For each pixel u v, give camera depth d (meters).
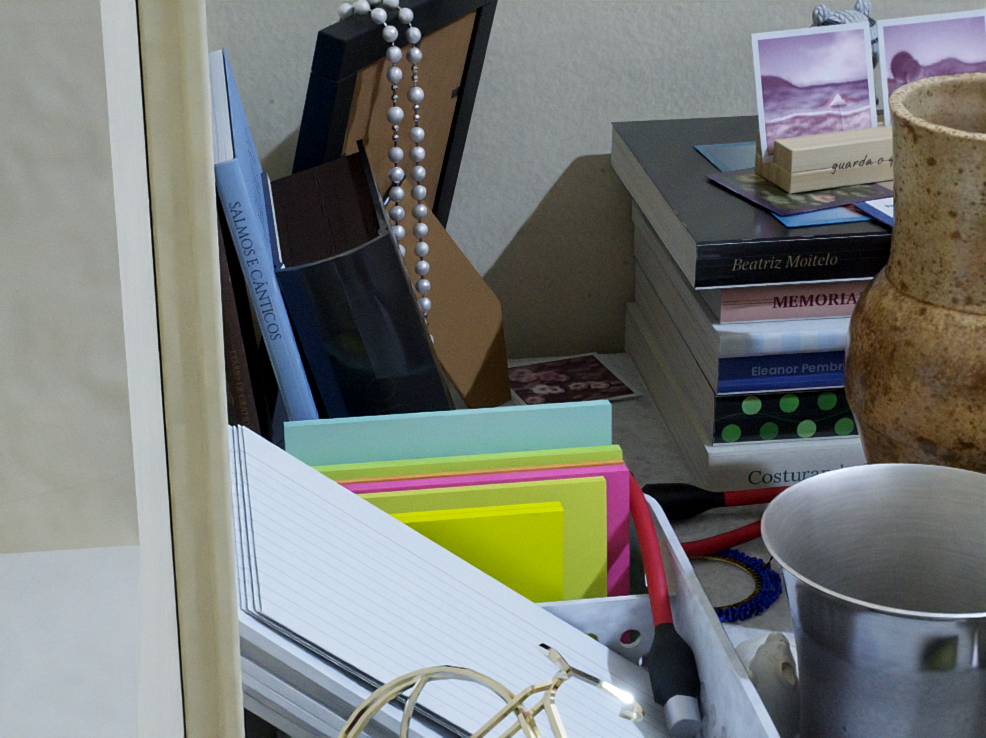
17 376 0.142
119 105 0.157
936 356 0.665
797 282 0.774
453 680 0.534
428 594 0.571
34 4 0.133
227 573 0.246
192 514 0.243
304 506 0.565
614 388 0.894
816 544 0.615
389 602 0.548
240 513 0.537
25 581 0.143
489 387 0.874
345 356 0.656
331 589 0.531
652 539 0.635
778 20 0.896
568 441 0.655
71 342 0.142
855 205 0.792
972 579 0.620
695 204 0.798
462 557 0.621
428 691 0.518
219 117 0.659
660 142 0.868
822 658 0.578
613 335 0.941
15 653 0.135
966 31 0.839
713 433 0.794
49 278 0.140
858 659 0.567
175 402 0.237
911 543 0.624
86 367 0.142
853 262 0.773
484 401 0.872
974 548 0.618
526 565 0.626
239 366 0.640
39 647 0.136
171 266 0.231
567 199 0.913
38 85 0.135
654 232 0.871
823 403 0.795
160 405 0.229
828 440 0.802
